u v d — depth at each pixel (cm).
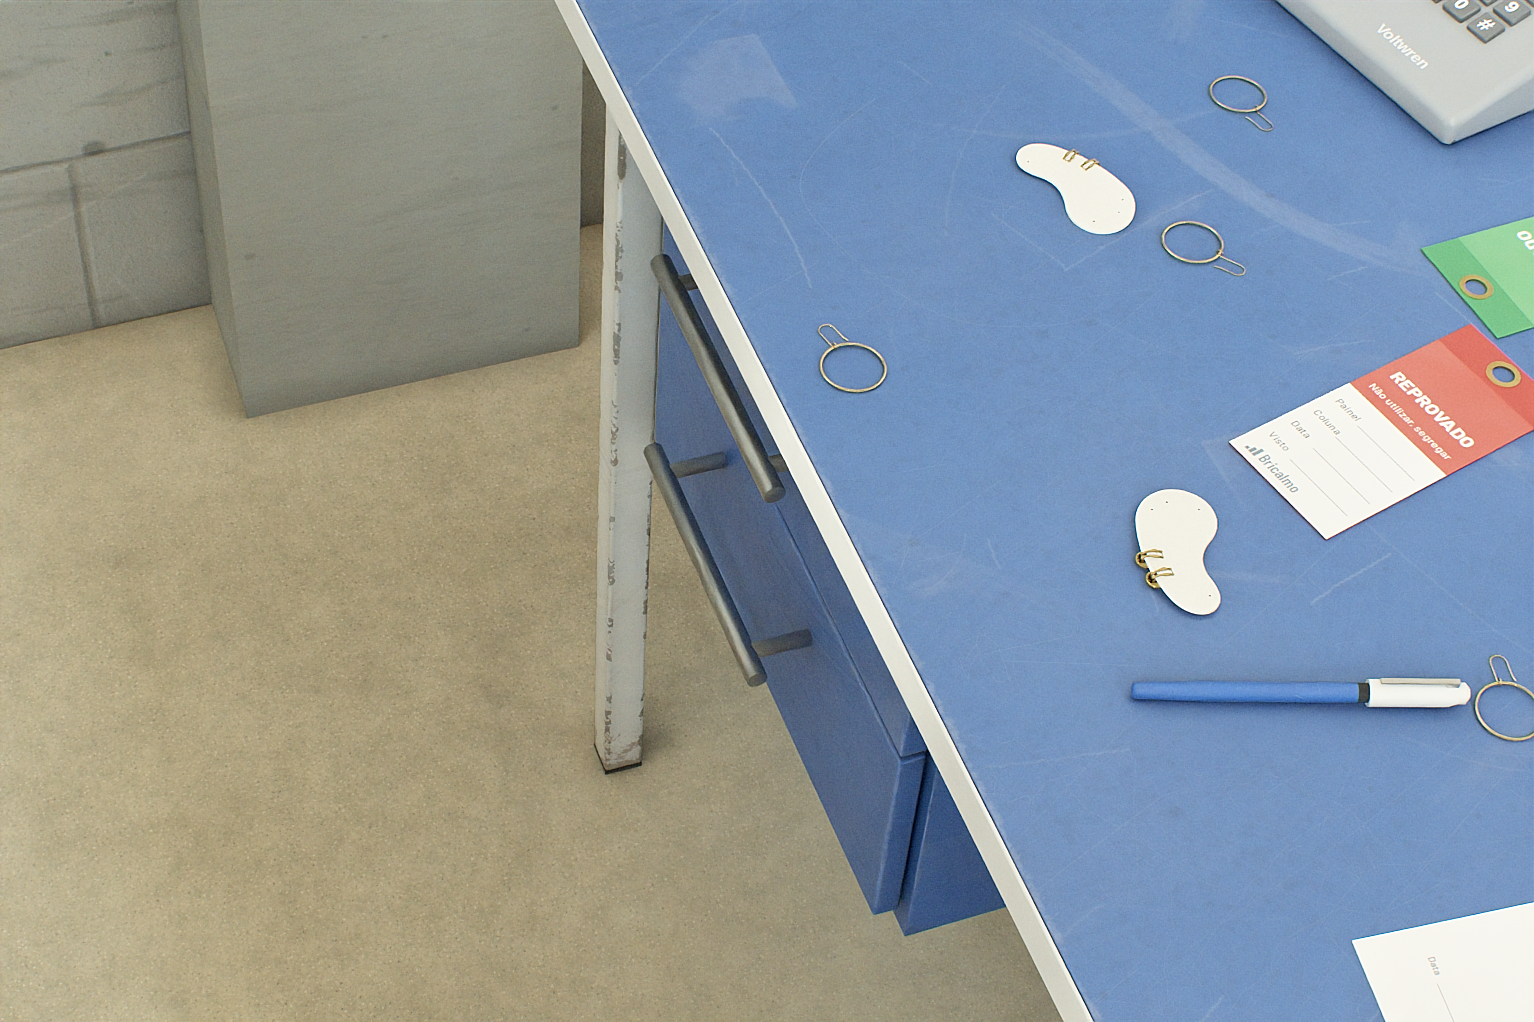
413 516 210.8
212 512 209.9
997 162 130.9
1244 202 130.0
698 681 200.9
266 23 188.0
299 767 193.0
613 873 188.2
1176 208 129.4
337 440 216.1
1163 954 99.1
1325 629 110.9
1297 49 139.2
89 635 200.4
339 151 199.6
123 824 188.5
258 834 188.7
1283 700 107.4
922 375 120.1
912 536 113.3
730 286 123.5
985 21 139.1
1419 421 119.8
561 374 222.8
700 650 203.0
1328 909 100.9
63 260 216.7
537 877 187.6
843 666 136.3
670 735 197.1
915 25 138.4
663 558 209.3
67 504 209.6
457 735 196.0
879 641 111.6
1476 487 117.2
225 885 185.4
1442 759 106.3
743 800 193.4
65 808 189.1
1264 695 107.2
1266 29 140.3
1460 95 133.6
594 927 185.0
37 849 186.4
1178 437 118.3
